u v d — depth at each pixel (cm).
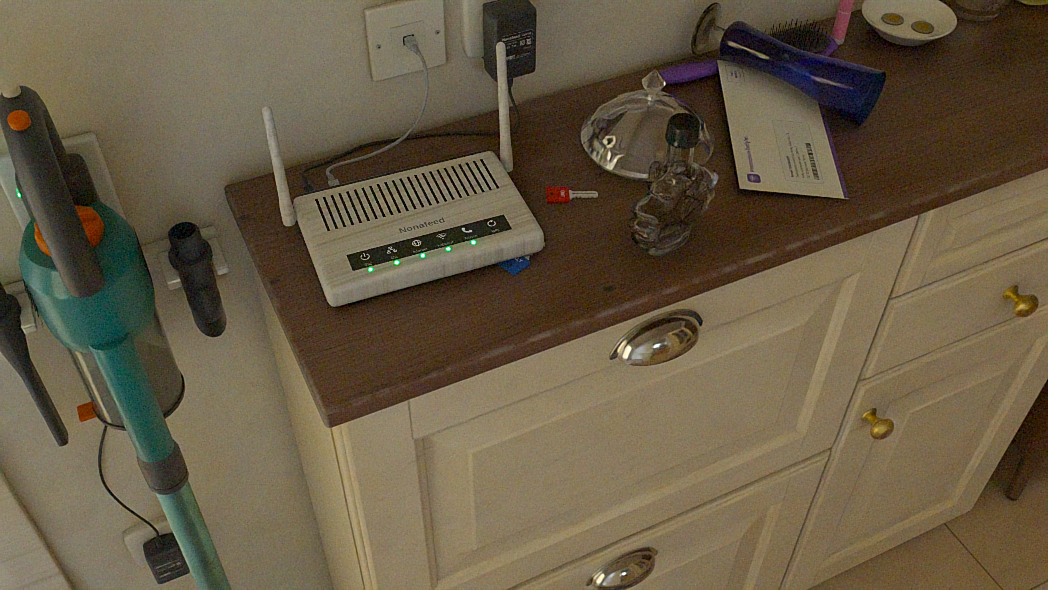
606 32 113.3
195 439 127.2
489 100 112.3
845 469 141.8
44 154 77.2
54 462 119.2
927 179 104.1
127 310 91.0
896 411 137.9
